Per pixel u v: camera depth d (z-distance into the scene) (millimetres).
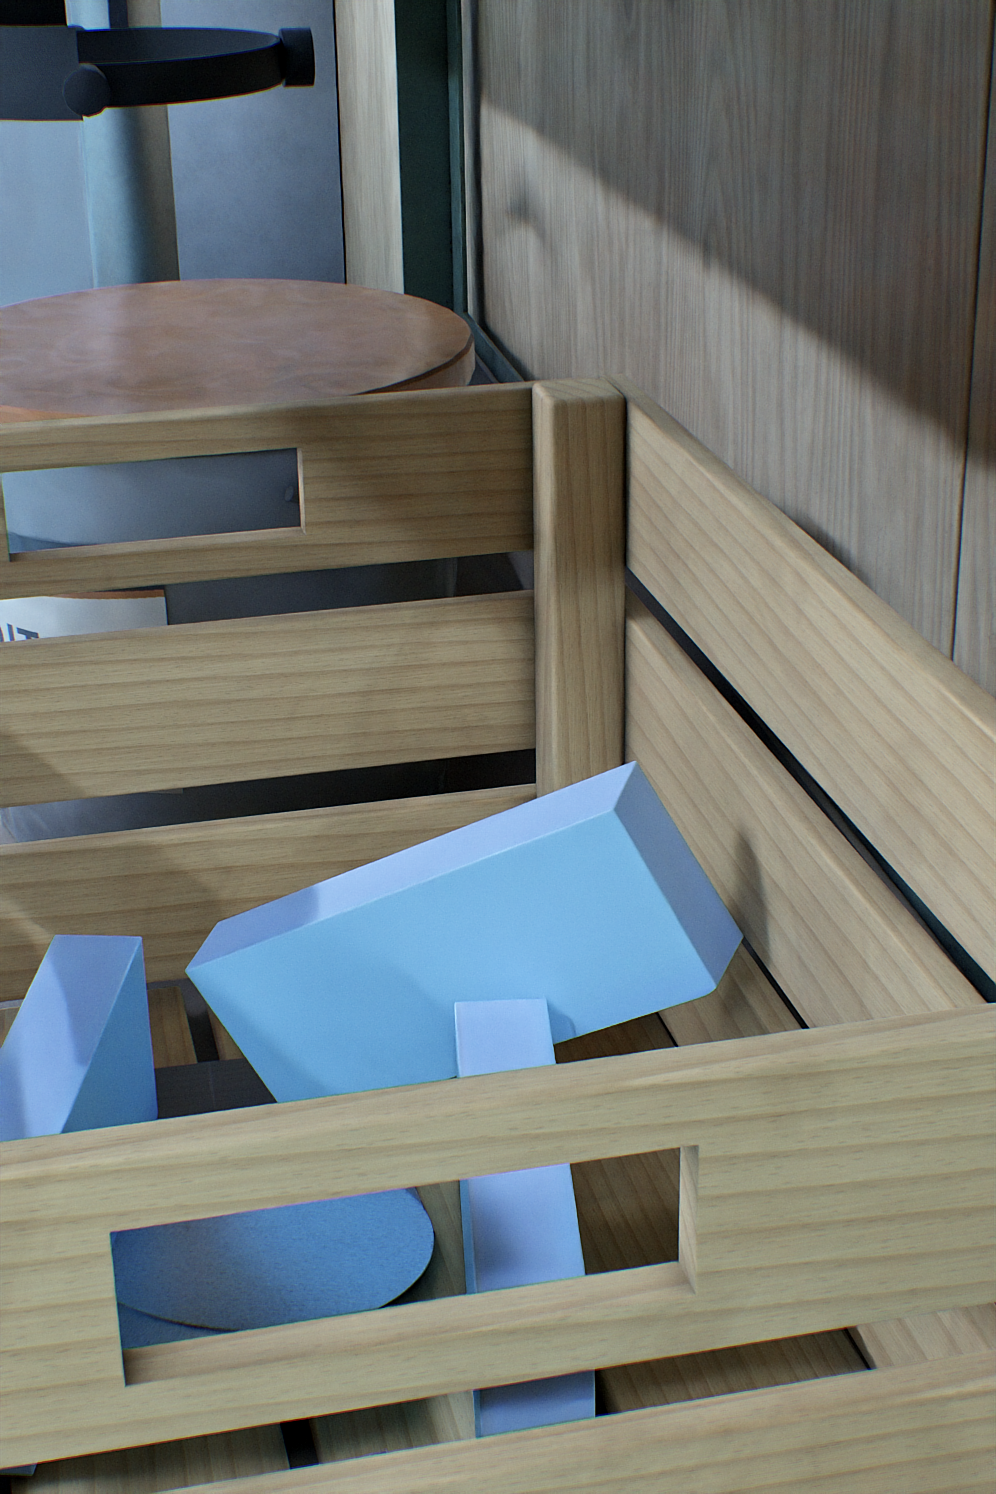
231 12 2245
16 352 870
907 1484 396
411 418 713
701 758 666
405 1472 374
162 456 700
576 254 1351
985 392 779
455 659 747
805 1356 596
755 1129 360
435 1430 573
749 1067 355
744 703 1022
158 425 696
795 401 979
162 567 713
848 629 540
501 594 749
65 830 875
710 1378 589
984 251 769
